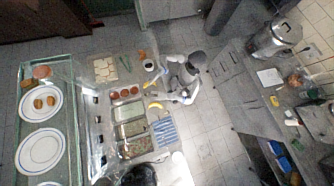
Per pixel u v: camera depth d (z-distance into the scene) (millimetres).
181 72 853
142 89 939
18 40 1852
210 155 1651
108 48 2023
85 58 1918
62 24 1734
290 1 2369
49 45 1924
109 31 2137
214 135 1745
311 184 846
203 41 2298
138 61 1016
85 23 1921
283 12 2537
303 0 971
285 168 1169
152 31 2243
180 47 2193
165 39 2215
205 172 1576
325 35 909
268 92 1056
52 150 362
